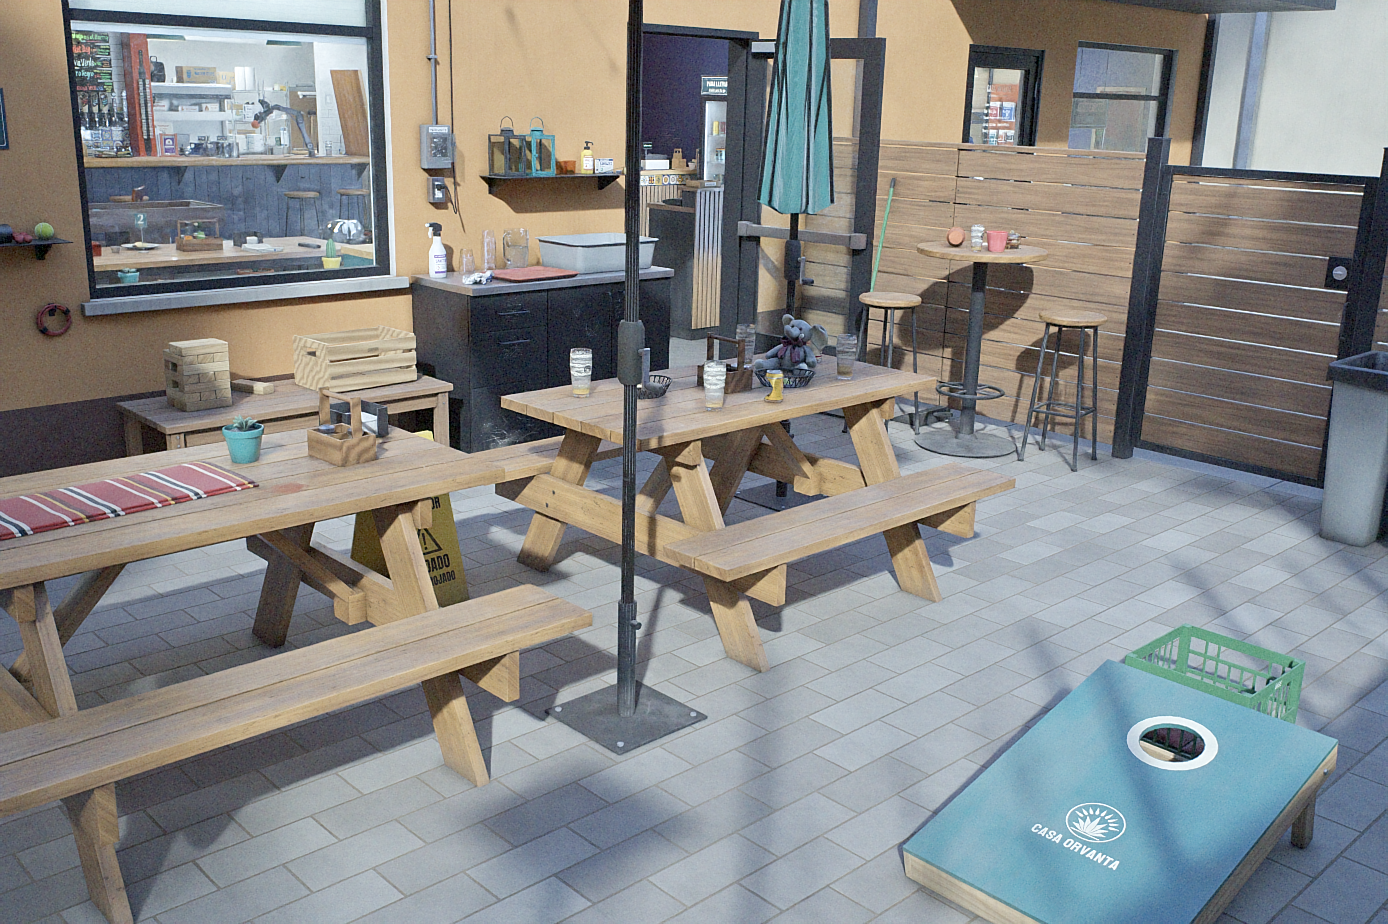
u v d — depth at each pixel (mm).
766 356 4965
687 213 9468
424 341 6189
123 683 3901
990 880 2867
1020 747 3257
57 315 5119
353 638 3196
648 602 4638
